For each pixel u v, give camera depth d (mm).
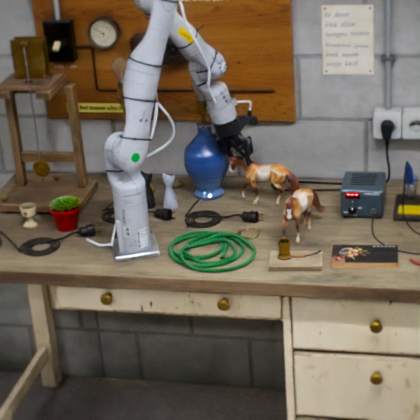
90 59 3412
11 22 3441
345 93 3309
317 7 3212
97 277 2985
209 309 3003
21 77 3261
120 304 3058
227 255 3031
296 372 3031
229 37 3286
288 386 3057
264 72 3310
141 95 2881
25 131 3596
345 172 3265
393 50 3221
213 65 3051
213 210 3298
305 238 3091
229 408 3744
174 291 3002
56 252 3119
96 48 3392
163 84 3397
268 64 3296
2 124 3603
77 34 3386
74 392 3894
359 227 3130
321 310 2929
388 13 3154
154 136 3506
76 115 3322
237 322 3742
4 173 3685
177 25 2951
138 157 2931
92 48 3388
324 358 2992
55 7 3339
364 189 3144
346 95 3311
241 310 2983
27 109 3561
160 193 3436
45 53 3246
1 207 3361
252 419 3679
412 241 3030
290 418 3103
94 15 3347
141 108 2892
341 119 3349
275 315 2966
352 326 2930
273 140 3425
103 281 2986
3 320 3949
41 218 3331
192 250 3072
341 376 3006
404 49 3213
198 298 2995
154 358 3881
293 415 3096
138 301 3041
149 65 2860
